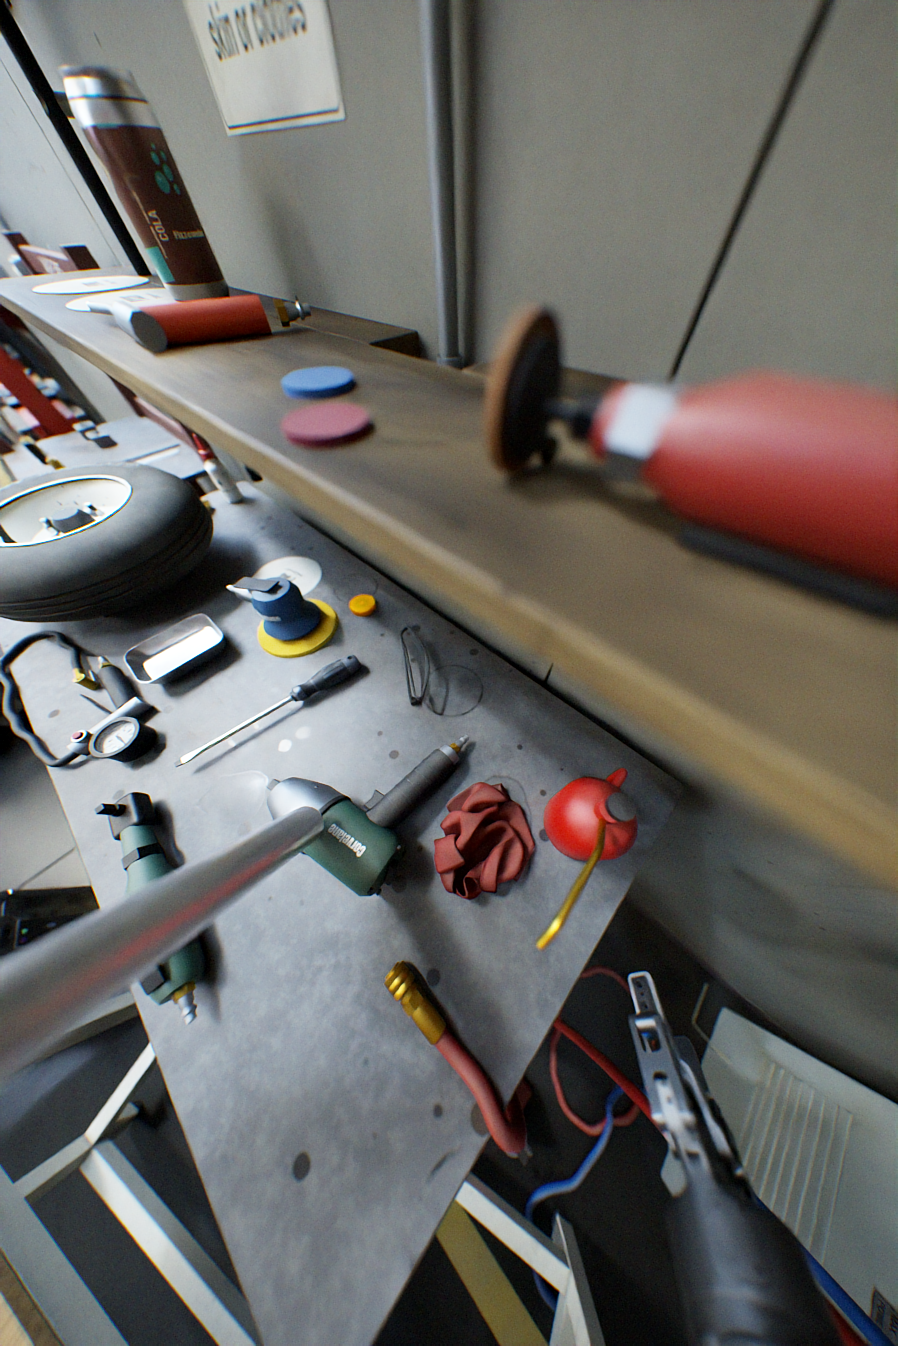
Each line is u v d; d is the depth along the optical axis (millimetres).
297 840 267
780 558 102
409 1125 268
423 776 382
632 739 477
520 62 165
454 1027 299
